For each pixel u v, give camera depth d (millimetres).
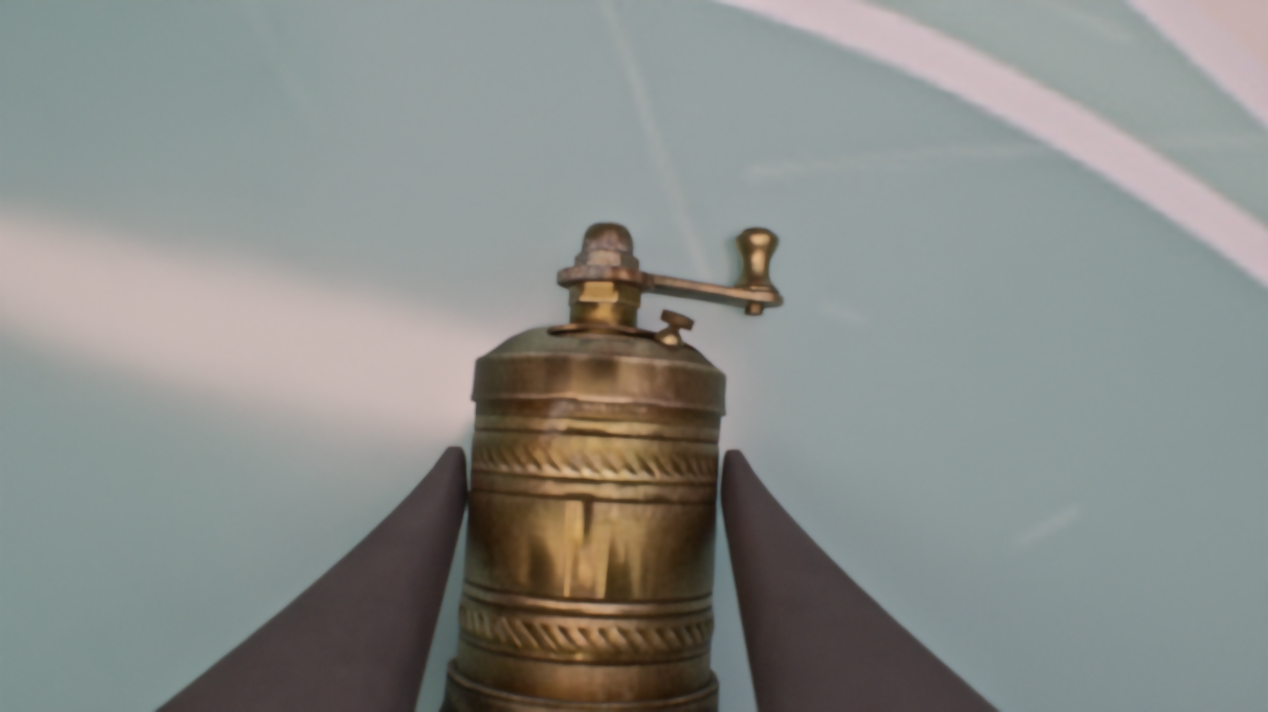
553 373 151
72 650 192
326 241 193
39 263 189
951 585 205
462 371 196
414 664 125
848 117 200
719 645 202
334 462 195
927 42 201
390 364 195
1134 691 209
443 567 146
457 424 196
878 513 203
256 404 193
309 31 192
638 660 148
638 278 168
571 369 150
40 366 190
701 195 198
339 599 126
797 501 202
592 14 196
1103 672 208
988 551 205
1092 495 207
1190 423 208
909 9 200
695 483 157
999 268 203
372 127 193
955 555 205
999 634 206
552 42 195
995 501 205
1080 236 205
